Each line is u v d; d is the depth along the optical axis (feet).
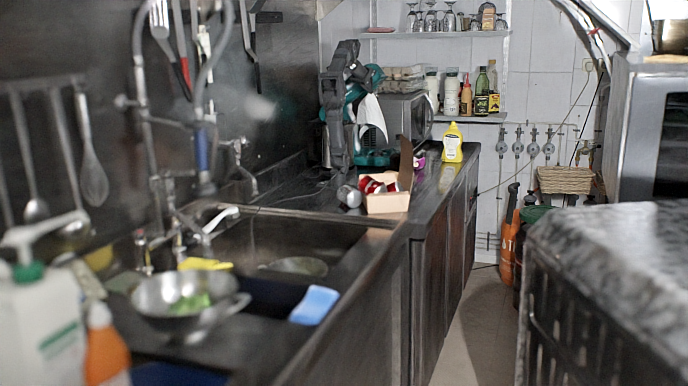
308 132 8.431
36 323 3.065
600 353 4.417
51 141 4.498
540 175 10.203
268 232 6.712
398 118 9.199
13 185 4.219
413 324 6.663
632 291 4.050
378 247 5.683
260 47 7.441
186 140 6.111
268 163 7.891
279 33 7.908
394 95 9.645
